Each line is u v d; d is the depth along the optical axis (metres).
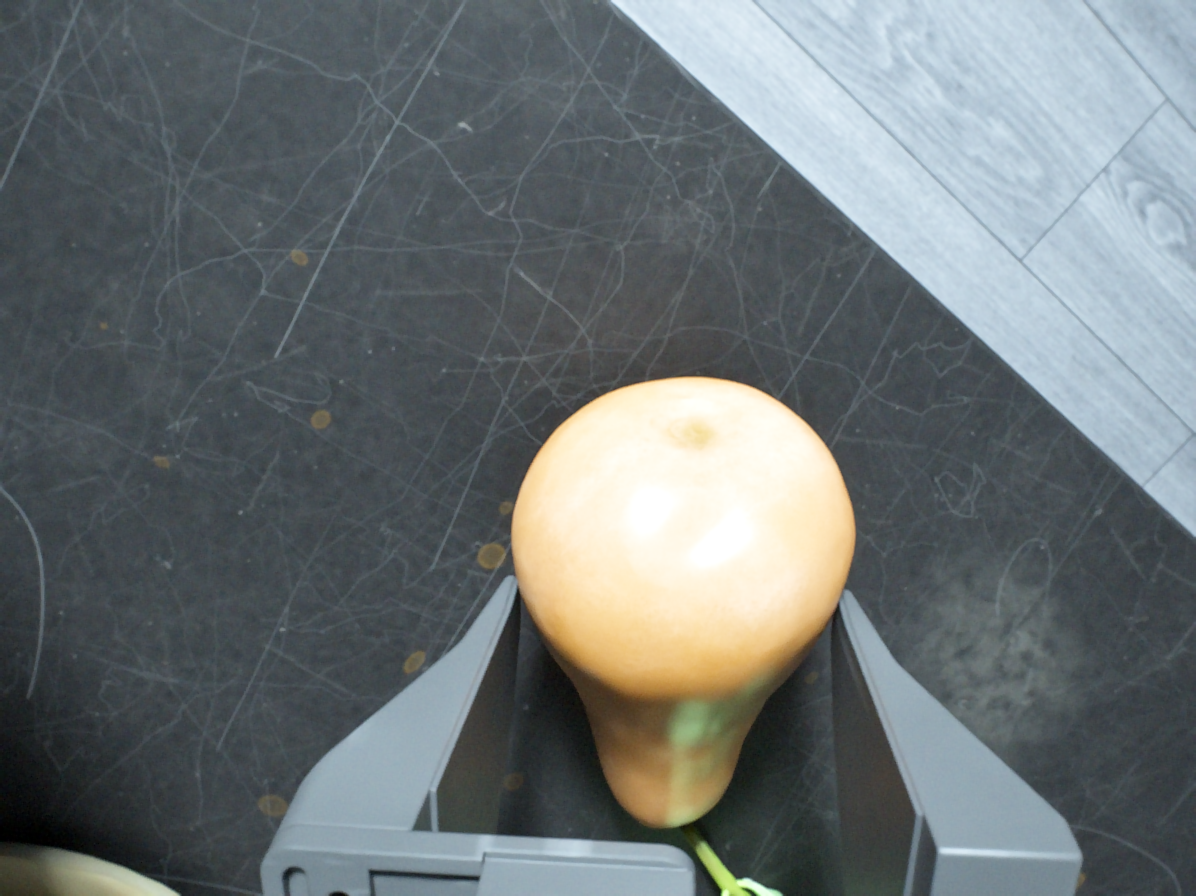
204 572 0.249
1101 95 1.009
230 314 0.227
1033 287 1.075
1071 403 1.134
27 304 0.220
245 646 0.258
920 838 0.166
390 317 0.233
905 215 1.024
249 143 0.215
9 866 0.256
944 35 0.964
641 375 0.247
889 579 0.280
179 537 0.244
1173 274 1.095
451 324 0.235
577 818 0.295
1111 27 0.985
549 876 0.153
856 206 1.013
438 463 0.248
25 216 0.213
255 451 0.239
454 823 0.182
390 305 0.232
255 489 0.243
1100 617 0.297
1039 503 0.279
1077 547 0.286
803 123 0.974
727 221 0.236
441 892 0.159
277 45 0.208
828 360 0.253
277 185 0.218
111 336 0.225
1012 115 1.003
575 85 0.220
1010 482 0.275
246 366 0.232
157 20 0.203
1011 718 0.306
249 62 0.209
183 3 0.203
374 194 0.222
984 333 1.086
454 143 0.221
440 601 0.262
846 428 0.261
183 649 0.256
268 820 0.279
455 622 0.265
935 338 0.256
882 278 0.247
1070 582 0.290
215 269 0.223
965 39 0.968
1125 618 0.299
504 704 0.219
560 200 0.229
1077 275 1.077
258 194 0.219
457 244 0.229
